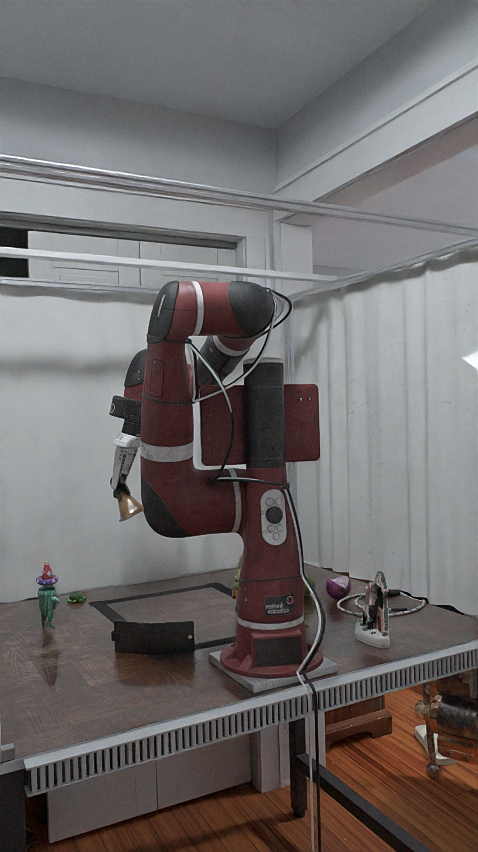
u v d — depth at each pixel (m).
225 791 2.462
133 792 2.288
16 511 1.903
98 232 2.222
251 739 2.495
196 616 1.707
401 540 1.885
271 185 2.464
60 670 1.368
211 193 1.170
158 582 2.066
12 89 2.051
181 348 1.248
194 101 2.233
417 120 1.772
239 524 1.363
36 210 2.066
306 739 2.527
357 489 2.031
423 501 1.807
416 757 2.662
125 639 1.457
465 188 3.204
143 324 2.095
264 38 1.869
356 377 2.019
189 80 2.092
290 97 2.225
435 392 1.731
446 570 1.740
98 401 2.031
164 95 2.185
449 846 2.117
